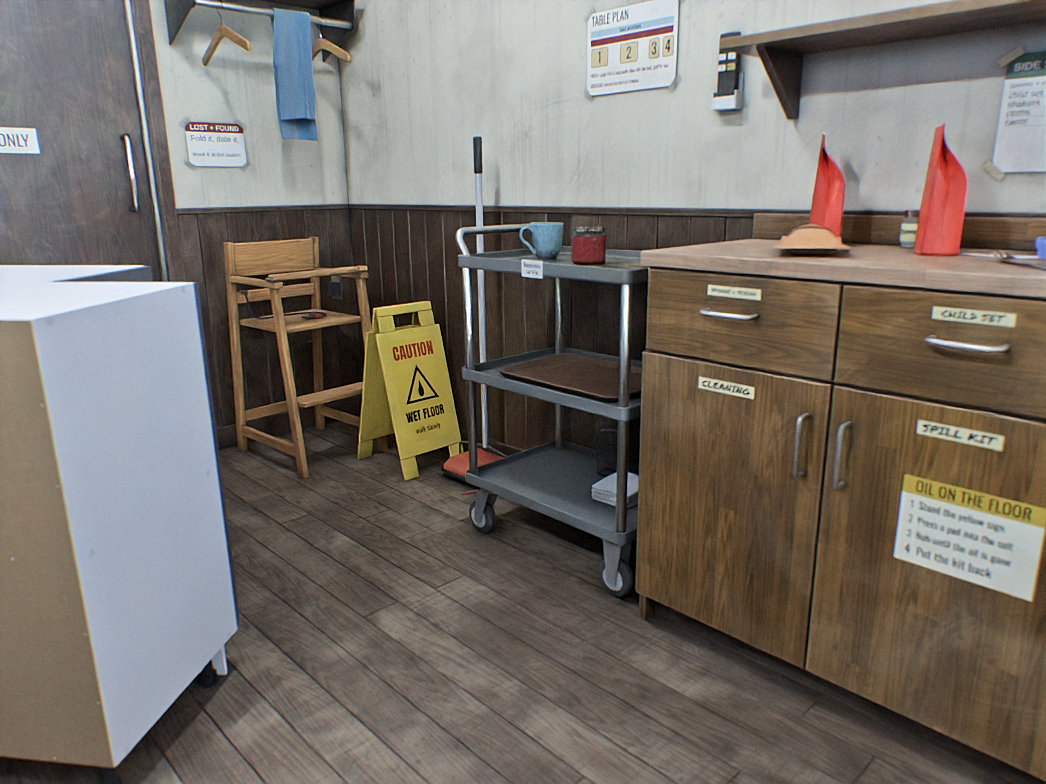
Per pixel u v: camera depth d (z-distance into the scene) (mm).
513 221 2441
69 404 1091
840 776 1282
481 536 2179
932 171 1332
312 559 2057
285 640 1689
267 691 1518
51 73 2387
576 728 1403
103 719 1185
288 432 3119
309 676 1563
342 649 1653
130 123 2568
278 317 2524
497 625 1736
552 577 1945
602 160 2134
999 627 1174
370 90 2869
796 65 1656
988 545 1163
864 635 1340
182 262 2702
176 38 2564
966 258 1300
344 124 3040
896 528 1262
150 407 1277
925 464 1208
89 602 1142
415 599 1850
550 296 2385
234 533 2219
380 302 3097
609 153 2111
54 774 1309
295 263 2875
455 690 1514
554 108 2225
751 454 1437
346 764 1323
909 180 1567
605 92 2074
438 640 1682
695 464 1537
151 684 1298
